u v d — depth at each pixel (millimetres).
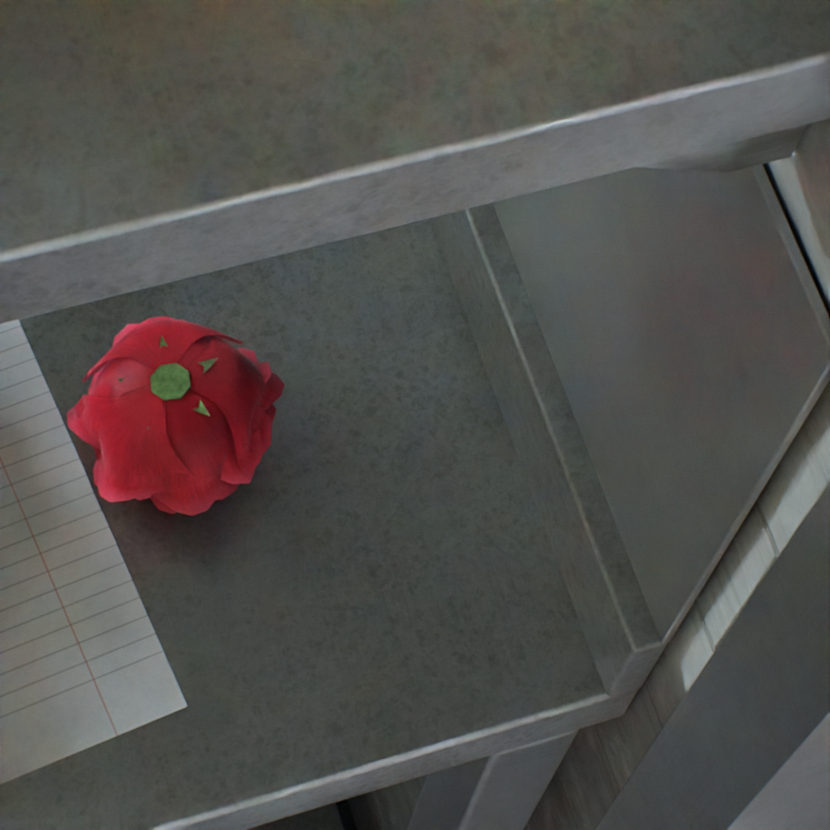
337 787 956
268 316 1026
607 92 498
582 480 943
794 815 931
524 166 506
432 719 958
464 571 986
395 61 496
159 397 938
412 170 491
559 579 989
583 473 944
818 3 512
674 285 797
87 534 977
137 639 960
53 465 988
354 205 497
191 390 940
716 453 799
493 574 987
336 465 1000
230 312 1025
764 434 751
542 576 989
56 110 483
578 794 1131
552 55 500
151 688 952
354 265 1041
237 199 479
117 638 960
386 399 1015
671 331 812
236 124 486
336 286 1036
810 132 672
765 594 800
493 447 1011
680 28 506
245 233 492
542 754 1023
